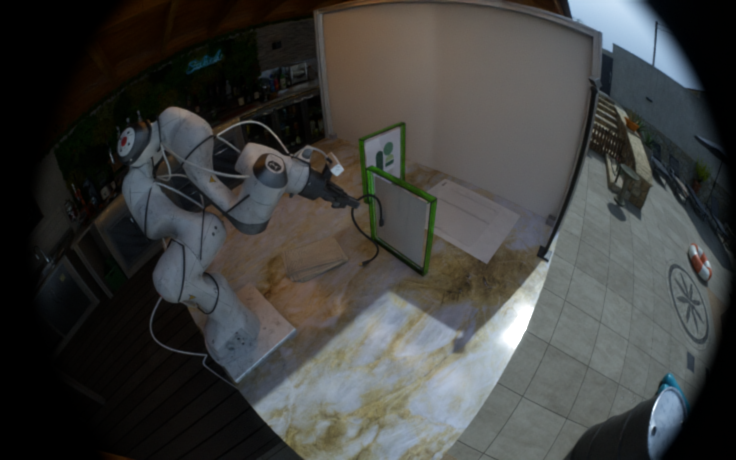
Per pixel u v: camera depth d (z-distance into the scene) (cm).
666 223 236.4
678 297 136.5
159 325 163.1
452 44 89.1
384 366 68.8
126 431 73.3
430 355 70.5
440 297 84.4
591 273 190.4
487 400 130.9
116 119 153.8
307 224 111.5
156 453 73.7
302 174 63.1
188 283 47.1
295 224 111.8
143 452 67.6
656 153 380.6
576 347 143.8
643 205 252.3
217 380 139.0
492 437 111.3
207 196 53.0
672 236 212.3
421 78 110.6
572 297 176.0
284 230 109.5
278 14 291.6
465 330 75.3
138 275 202.9
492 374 64.0
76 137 101.2
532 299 80.5
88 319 141.4
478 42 81.2
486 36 76.8
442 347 72.0
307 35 320.0
